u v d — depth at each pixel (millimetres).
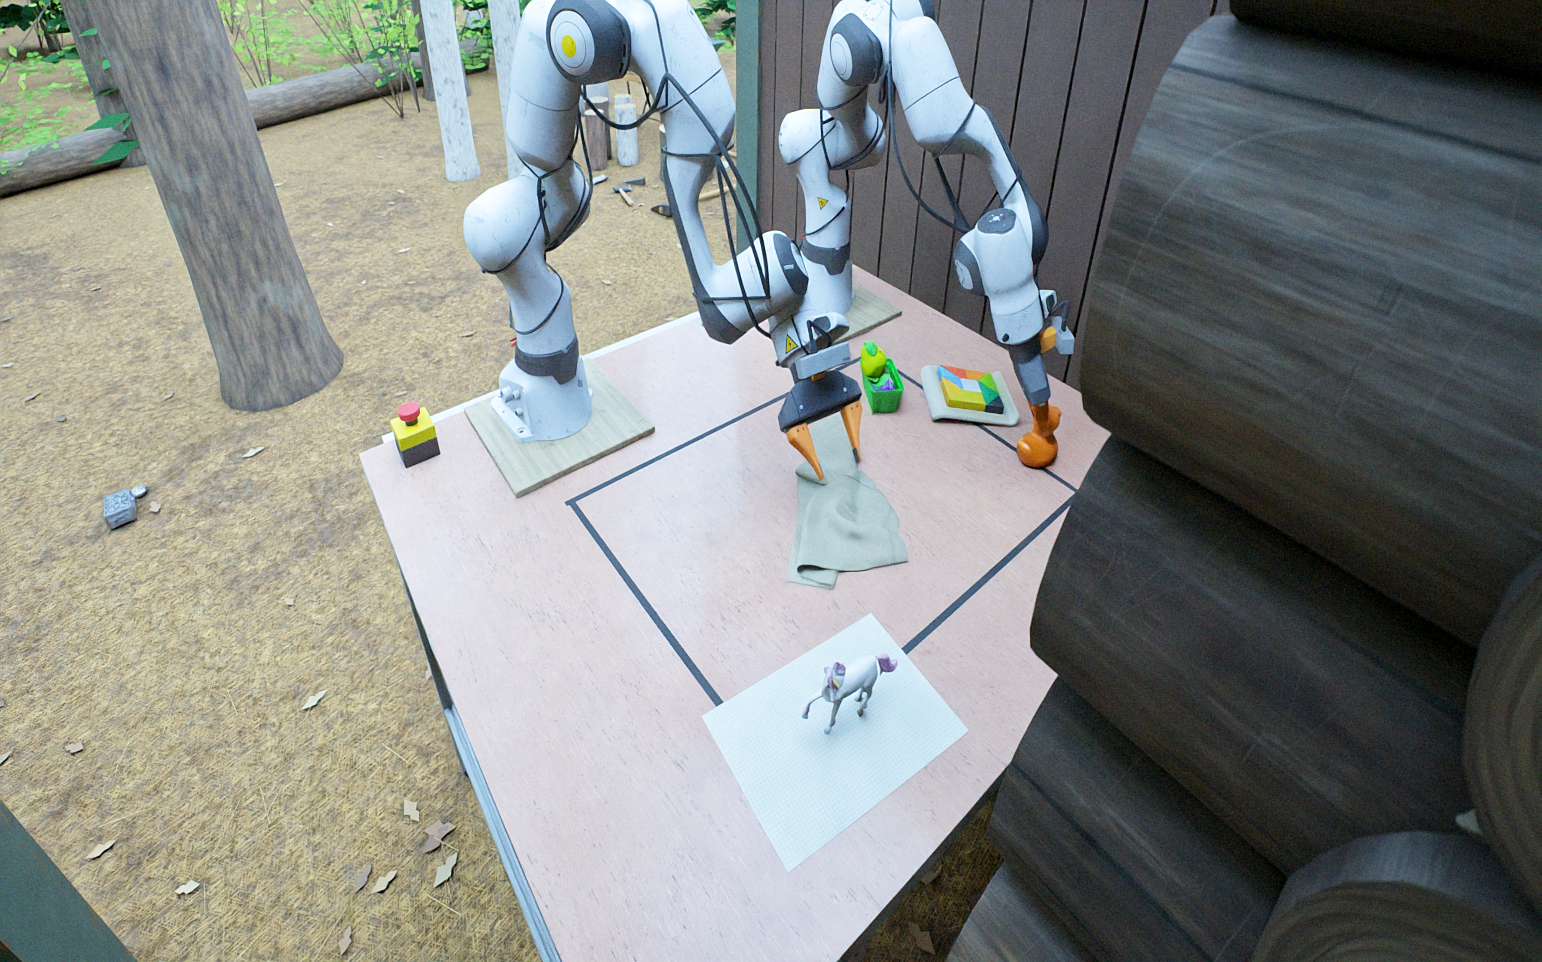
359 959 1393
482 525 1151
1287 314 274
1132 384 342
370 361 3185
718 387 1487
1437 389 240
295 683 1884
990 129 1204
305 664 1932
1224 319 293
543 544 1123
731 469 1282
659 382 1495
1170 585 373
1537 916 247
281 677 1896
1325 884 307
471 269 3968
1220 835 419
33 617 2004
